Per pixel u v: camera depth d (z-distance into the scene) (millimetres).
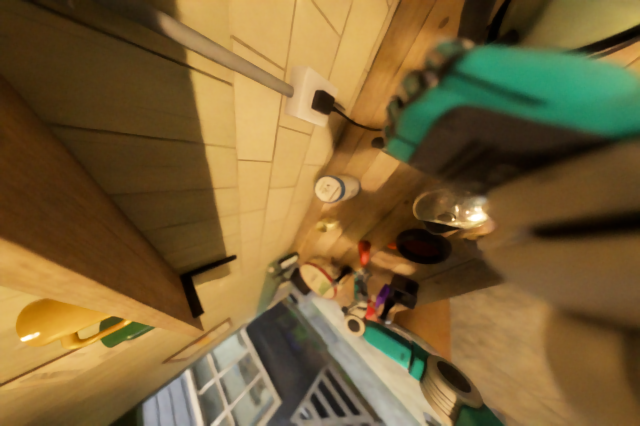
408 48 272
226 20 165
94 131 164
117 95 156
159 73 163
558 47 162
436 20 240
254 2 163
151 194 240
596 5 125
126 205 229
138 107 170
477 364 1155
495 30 199
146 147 197
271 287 1422
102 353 449
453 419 238
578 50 164
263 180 359
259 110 243
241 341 4878
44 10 111
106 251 140
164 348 776
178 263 392
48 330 174
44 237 87
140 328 289
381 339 341
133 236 223
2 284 80
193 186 273
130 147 188
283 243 753
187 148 226
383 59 302
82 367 436
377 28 270
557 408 915
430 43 252
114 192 209
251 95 222
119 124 170
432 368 278
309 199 586
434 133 53
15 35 111
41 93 131
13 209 78
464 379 268
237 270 657
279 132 295
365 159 396
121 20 130
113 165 190
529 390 984
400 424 2171
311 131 345
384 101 324
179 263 395
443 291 369
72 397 539
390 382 2005
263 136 280
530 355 922
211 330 1107
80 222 124
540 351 884
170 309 232
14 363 299
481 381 1176
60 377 406
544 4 137
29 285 87
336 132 403
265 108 247
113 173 195
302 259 832
